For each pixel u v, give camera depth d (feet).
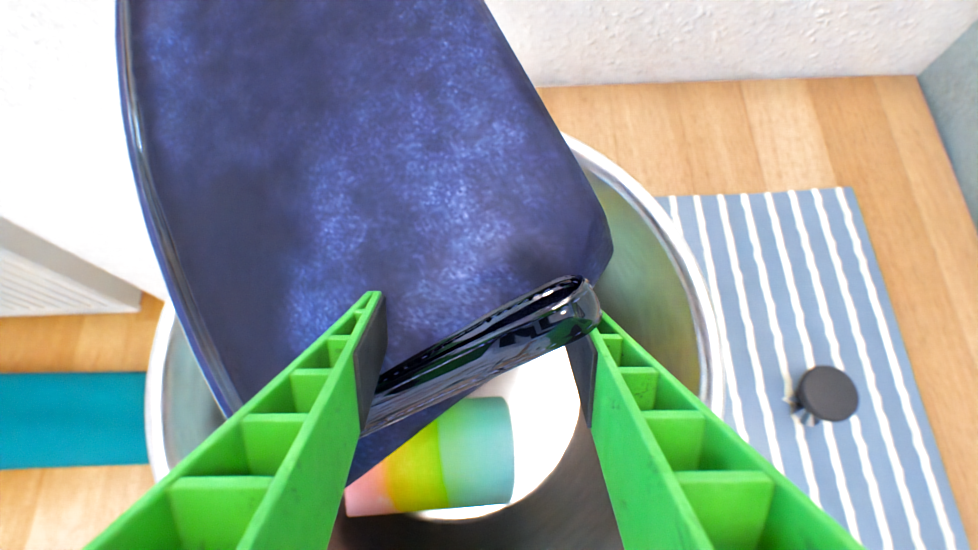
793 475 1.229
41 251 3.068
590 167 1.045
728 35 1.513
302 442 0.272
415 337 0.504
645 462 0.274
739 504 0.254
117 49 0.690
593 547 0.892
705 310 0.925
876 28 1.504
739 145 1.554
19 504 3.855
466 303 0.499
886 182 1.503
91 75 1.587
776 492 0.248
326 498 0.309
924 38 1.545
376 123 0.541
